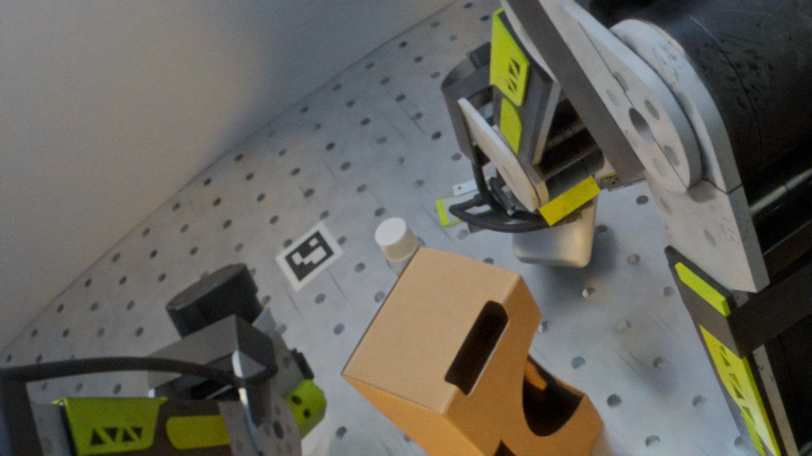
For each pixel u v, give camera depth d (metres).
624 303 0.662
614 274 0.677
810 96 0.196
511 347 0.427
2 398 0.173
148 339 0.660
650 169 0.217
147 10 0.600
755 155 0.197
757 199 0.232
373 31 0.842
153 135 0.693
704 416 0.608
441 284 0.409
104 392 0.629
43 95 0.556
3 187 0.569
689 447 0.596
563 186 0.416
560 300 0.665
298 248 0.707
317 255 0.702
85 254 0.700
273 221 0.736
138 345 0.657
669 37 0.178
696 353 0.636
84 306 0.686
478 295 0.405
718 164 0.189
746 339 0.261
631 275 0.676
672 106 0.182
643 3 0.273
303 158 0.773
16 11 0.482
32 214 0.615
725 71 0.180
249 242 0.716
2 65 0.499
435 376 0.382
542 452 0.506
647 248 0.690
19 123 0.549
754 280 0.222
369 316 0.664
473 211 0.554
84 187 0.655
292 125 0.803
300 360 0.469
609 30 0.189
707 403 0.614
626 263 0.683
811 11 0.188
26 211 0.607
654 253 0.687
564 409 0.609
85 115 0.610
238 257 0.707
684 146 0.187
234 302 0.402
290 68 0.786
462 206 0.516
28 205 0.606
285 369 0.447
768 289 0.253
